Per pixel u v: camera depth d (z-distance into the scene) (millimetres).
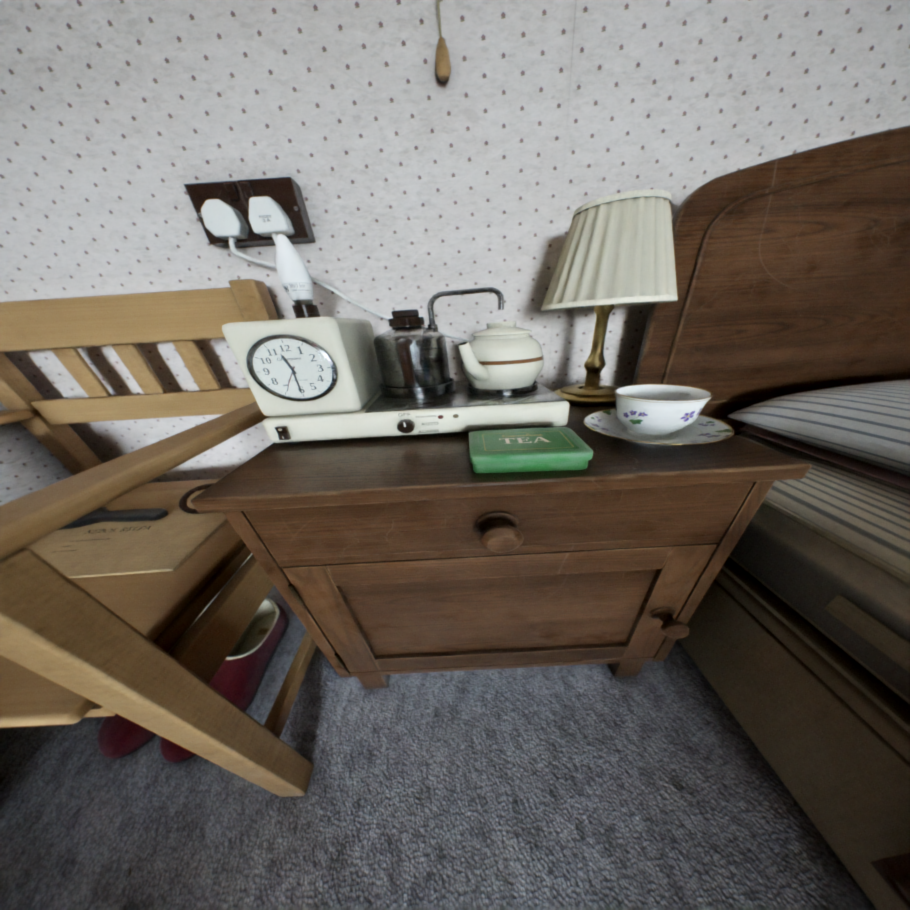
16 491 589
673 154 454
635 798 439
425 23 382
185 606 352
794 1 379
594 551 360
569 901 364
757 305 493
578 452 284
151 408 586
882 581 294
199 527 472
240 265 518
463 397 429
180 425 681
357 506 310
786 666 385
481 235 503
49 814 458
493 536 290
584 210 389
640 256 374
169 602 344
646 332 520
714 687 509
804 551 356
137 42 385
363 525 325
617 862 388
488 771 474
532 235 504
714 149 452
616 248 377
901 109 434
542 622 459
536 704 553
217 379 625
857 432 398
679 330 508
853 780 326
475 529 332
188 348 531
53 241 494
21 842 434
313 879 390
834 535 323
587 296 405
